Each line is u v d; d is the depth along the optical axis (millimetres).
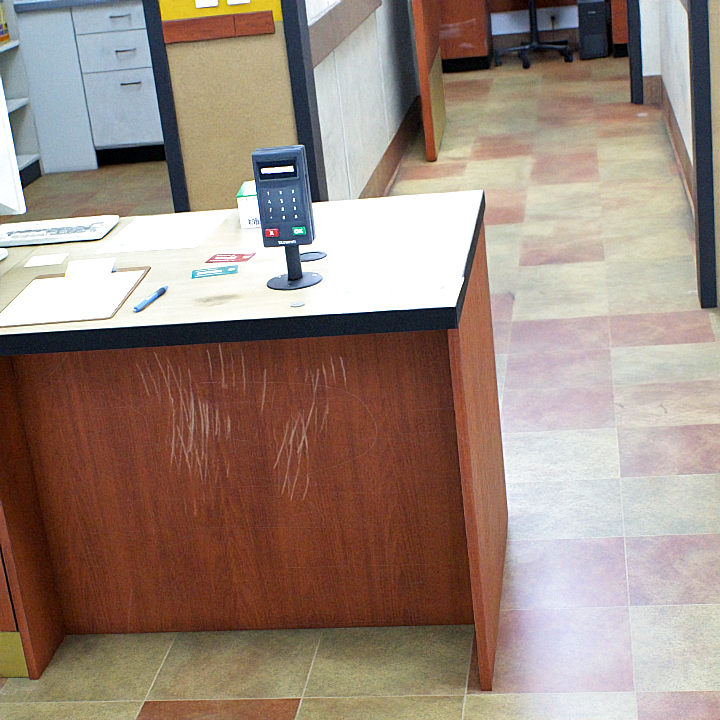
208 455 2851
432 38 7361
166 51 4531
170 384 2810
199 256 2838
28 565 2863
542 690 2652
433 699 2663
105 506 2921
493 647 2751
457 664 2767
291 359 2758
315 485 2841
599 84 8589
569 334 4472
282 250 2812
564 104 8106
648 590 2950
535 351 4361
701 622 2813
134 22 7521
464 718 2595
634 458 3561
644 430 3716
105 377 2824
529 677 2697
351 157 5740
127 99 7666
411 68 7857
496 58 9671
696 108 4358
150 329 2449
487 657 2645
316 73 5103
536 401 3983
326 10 5259
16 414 2847
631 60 7841
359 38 6115
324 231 2914
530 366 4245
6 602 2829
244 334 2429
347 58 5780
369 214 3006
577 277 5019
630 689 2624
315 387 2770
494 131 7599
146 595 2979
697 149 4399
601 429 3752
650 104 7827
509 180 6508
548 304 4773
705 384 3965
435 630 2894
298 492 2852
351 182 5706
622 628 2824
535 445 3702
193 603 2971
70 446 2886
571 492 3420
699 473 3441
